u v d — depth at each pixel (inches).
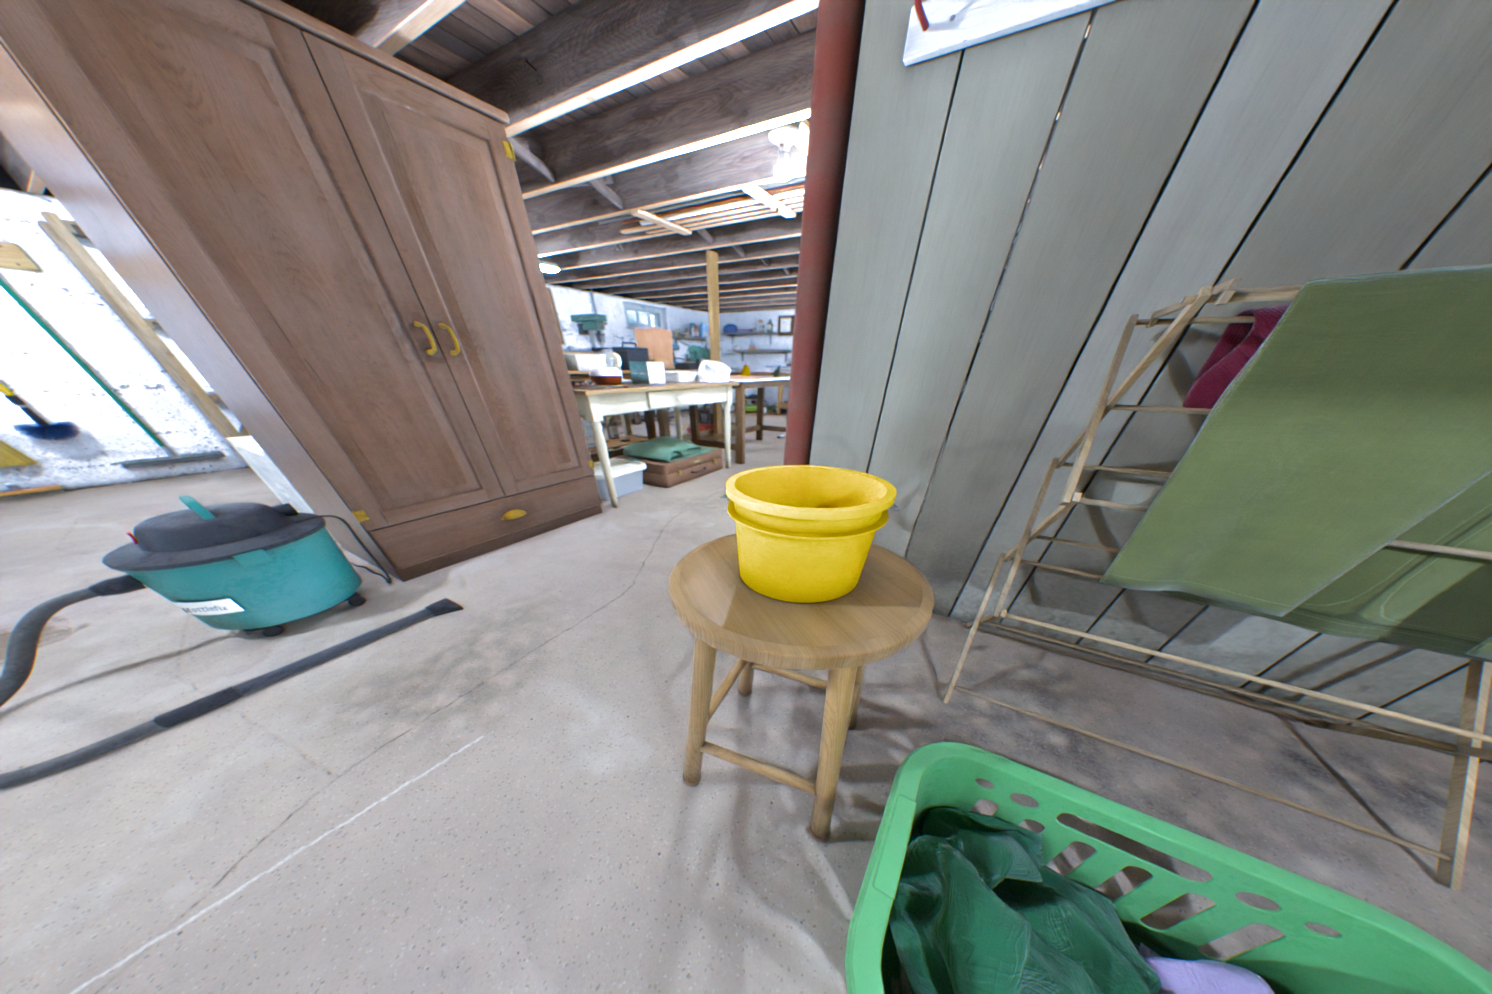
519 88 49.32
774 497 19.91
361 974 20.04
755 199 75.63
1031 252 28.24
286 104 33.96
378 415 46.07
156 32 28.48
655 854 25.08
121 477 95.15
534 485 65.64
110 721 33.68
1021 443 34.96
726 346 253.07
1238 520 19.88
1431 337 14.40
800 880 23.91
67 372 85.43
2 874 23.70
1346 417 16.37
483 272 49.63
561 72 46.00
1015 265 29.01
